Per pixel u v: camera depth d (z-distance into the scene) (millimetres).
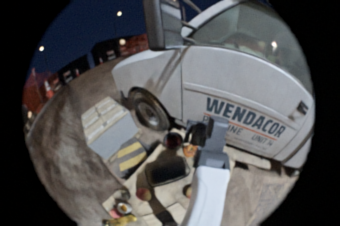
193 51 511
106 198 505
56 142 507
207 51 458
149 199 285
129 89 1335
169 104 989
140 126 1806
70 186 252
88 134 936
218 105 640
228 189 693
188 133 332
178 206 264
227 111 614
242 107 514
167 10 216
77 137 1197
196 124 306
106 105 1485
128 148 1095
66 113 1447
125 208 227
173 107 980
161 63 726
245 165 875
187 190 313
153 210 253
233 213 344
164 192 343
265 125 423
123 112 1253
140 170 452
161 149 563
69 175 370
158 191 348
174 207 261
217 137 183
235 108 557
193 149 514
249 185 593
